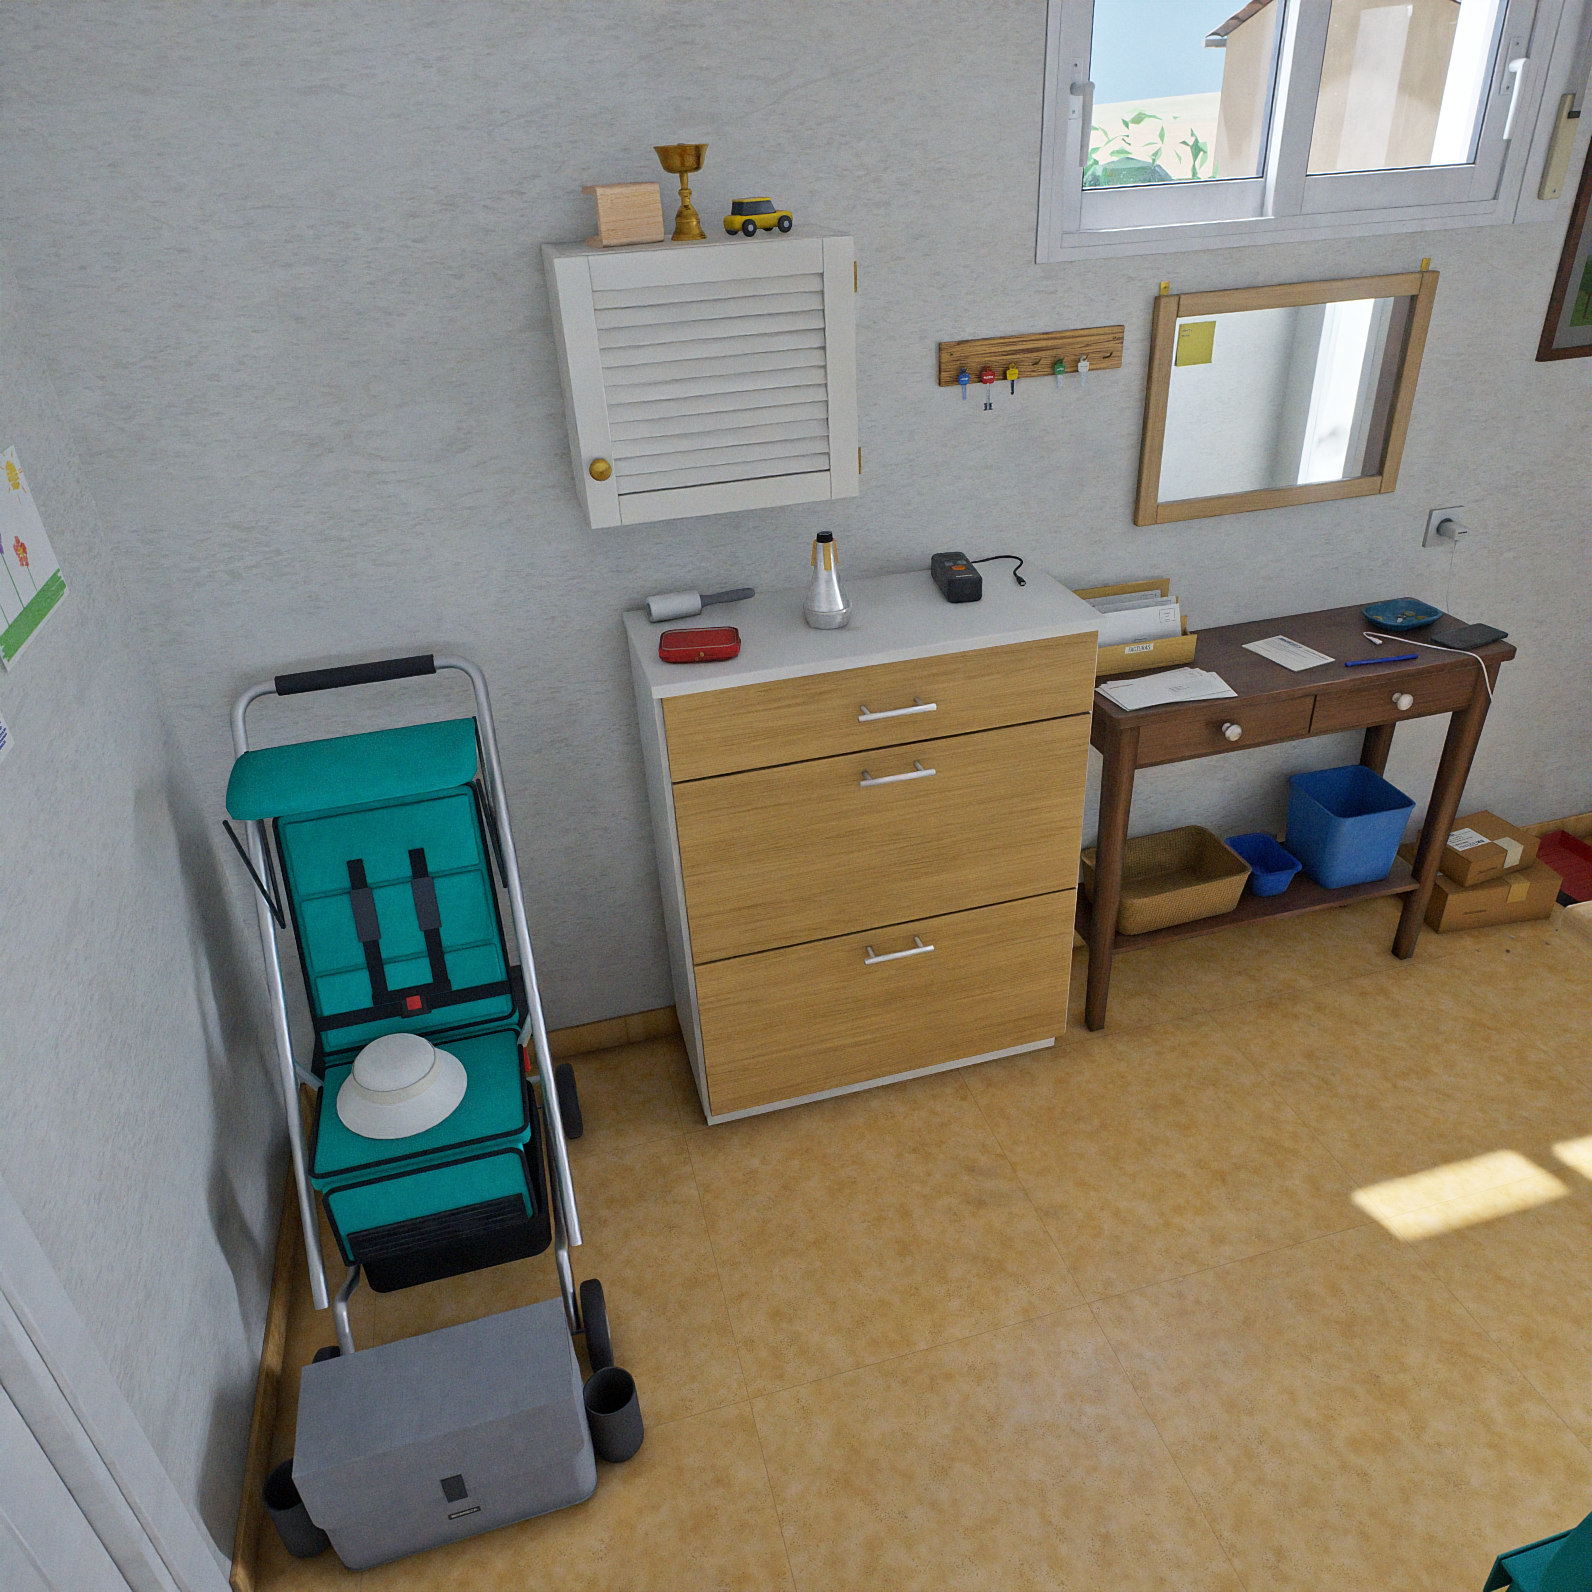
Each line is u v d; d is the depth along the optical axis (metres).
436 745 1.879
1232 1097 2.437
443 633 2.117
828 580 2.020
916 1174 2.300
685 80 1.808
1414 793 2.963
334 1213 1.805
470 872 2.026
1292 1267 2.081
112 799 1.721
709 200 1.896
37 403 1.702
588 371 1.764
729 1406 1.905
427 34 1.696
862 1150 2.359
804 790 2.049
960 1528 1.726
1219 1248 2.122
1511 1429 1.815
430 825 2.004
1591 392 2.526
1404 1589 1.630
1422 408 2.434
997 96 1.936
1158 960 2.831
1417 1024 2.599
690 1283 2.109
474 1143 1.828
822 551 2.003
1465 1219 2.151
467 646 2.140
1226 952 2.845
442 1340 1.718
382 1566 1.717
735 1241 2.183
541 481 2.036
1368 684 2.313
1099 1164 2.301
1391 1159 2.278
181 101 1.658
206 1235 1.789
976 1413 1.876
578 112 1.791
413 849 2.001
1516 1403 1.850
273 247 1.770
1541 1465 1.766
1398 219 2.219
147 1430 1.467
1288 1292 2.038
